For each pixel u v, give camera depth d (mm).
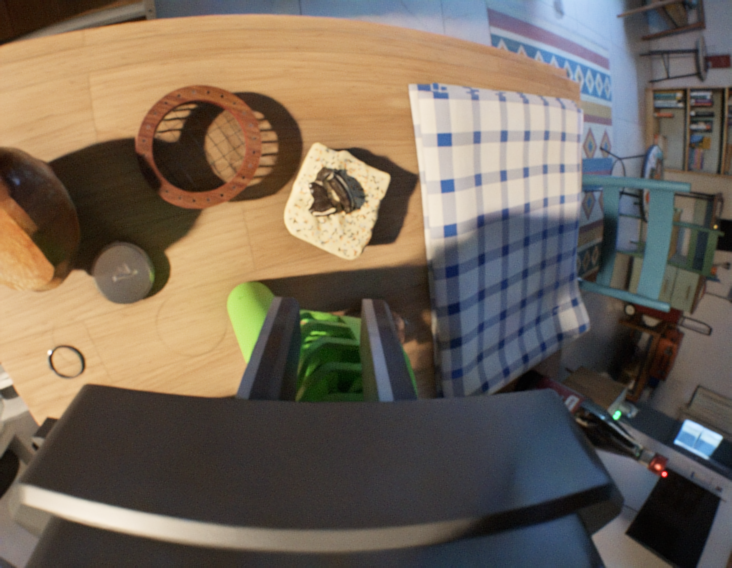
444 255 363
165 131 205
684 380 2766
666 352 2596
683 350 2748
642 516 1320
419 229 352
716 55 1622
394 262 347
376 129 294
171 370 254
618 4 1741
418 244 357
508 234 415
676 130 2298
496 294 434
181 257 238
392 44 275
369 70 273
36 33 362
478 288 407
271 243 275
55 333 193
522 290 466
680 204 2498
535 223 442
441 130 310
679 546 1078
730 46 1610
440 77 313
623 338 3345
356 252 272
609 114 1916
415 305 378
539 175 420
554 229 474
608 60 1780
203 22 208
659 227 715
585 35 1581
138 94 186
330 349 177
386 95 289
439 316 388
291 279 293
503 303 449
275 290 288
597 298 2487
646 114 2324
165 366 250
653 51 2130
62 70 150
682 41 1930
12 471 263
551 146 417
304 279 300
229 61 212
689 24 1660
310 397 141
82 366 208
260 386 68
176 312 246
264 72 229
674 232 2132
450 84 321
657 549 1106
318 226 248
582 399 475
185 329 253
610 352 3169
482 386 454
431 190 333
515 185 398
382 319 101
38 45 147
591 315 2506
